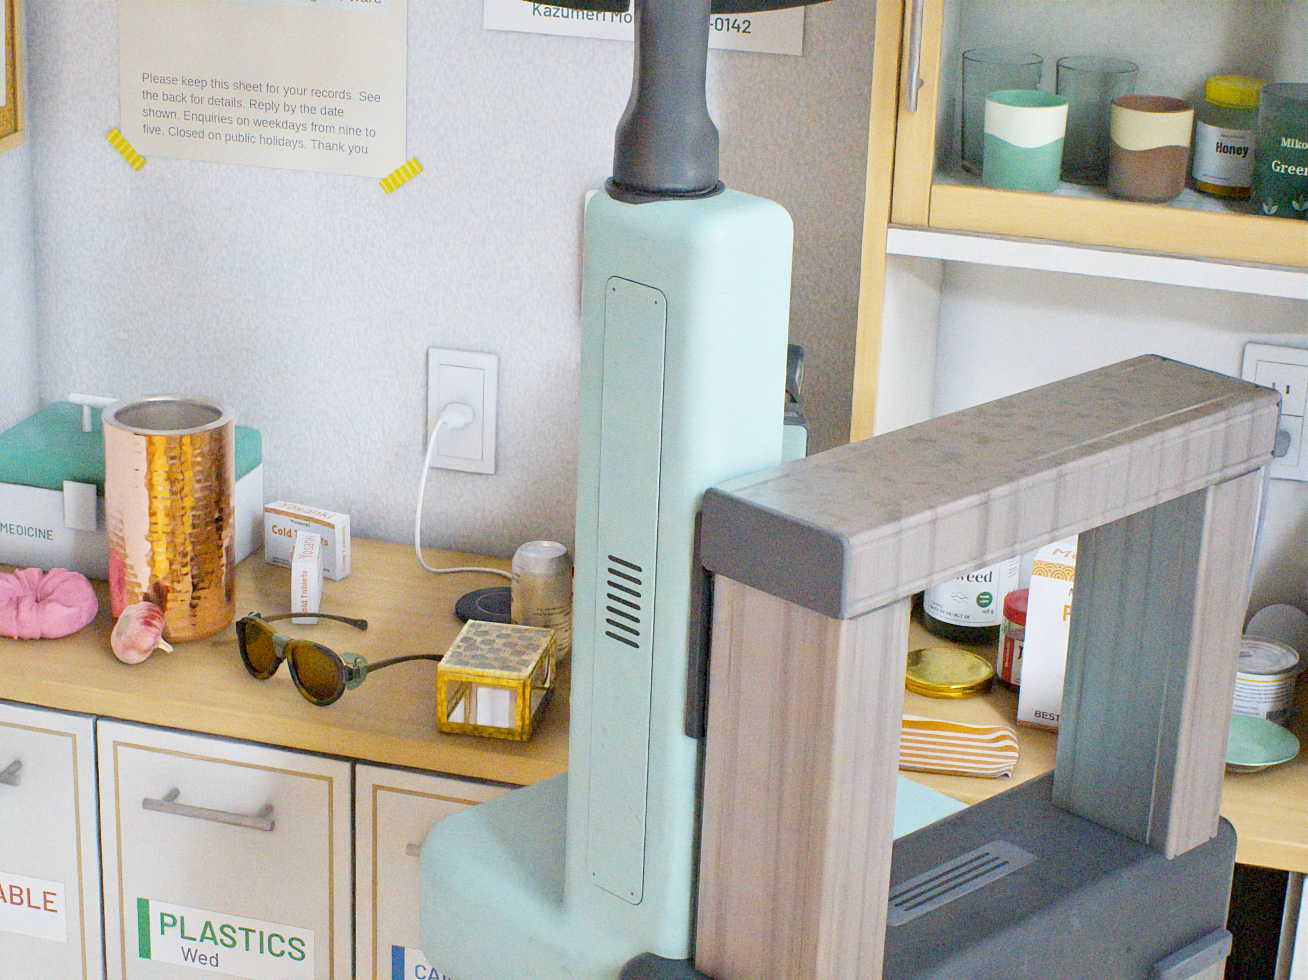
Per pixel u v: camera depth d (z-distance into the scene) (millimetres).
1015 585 2523
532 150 2623
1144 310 2474
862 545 1536
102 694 2444
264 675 2459
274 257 2744
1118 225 2167
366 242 2708
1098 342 2497
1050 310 2501
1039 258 2189
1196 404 1761
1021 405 1750
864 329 2253
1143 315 2476
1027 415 1732
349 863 2423
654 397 1610
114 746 2458
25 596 2537
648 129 1584
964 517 1591
